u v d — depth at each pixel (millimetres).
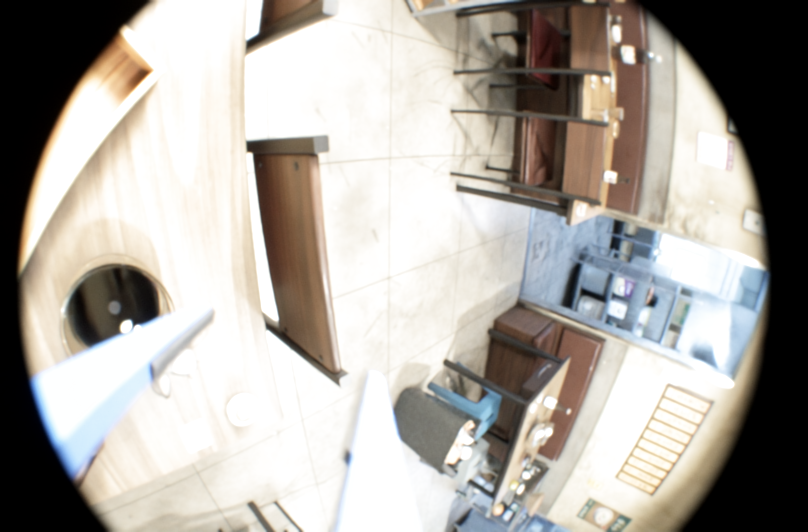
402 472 71
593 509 3005
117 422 414
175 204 412
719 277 4713
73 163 284
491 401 2334
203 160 420
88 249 338
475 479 3587
